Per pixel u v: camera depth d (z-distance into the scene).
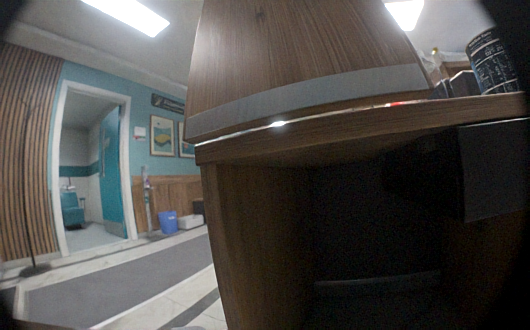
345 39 0.155
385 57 0.133
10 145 0.873
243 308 0.252
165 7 1.367
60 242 1.254
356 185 0.805
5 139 0.822
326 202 0.869
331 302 0.737
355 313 0.600
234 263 0.255
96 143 3.429
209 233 0.258
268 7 0.212
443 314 0.359
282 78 0.183
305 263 0.686
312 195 0.902
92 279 0.955
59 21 0.931
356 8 0.150
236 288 0.247
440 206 0.155
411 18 1.500
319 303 0.755
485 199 0.093
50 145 1.299
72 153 3.399
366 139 0.175
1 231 0.708
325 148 0.219
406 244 0.666
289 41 0.186
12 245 0.774
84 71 1.644
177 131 3.315
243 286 0.265
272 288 0.365
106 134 2.545
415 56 0.117
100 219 3.321
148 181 2.426
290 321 0.458
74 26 1.093
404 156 0.278
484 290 0.240
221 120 0.208
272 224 0.407
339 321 0.582
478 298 0.255
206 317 0.734
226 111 0.207
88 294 0.753
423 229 0.629
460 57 1.831
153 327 0.609
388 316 0.500
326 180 0.872
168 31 1.750
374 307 0.592
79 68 1.569
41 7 0.680
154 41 1.853
